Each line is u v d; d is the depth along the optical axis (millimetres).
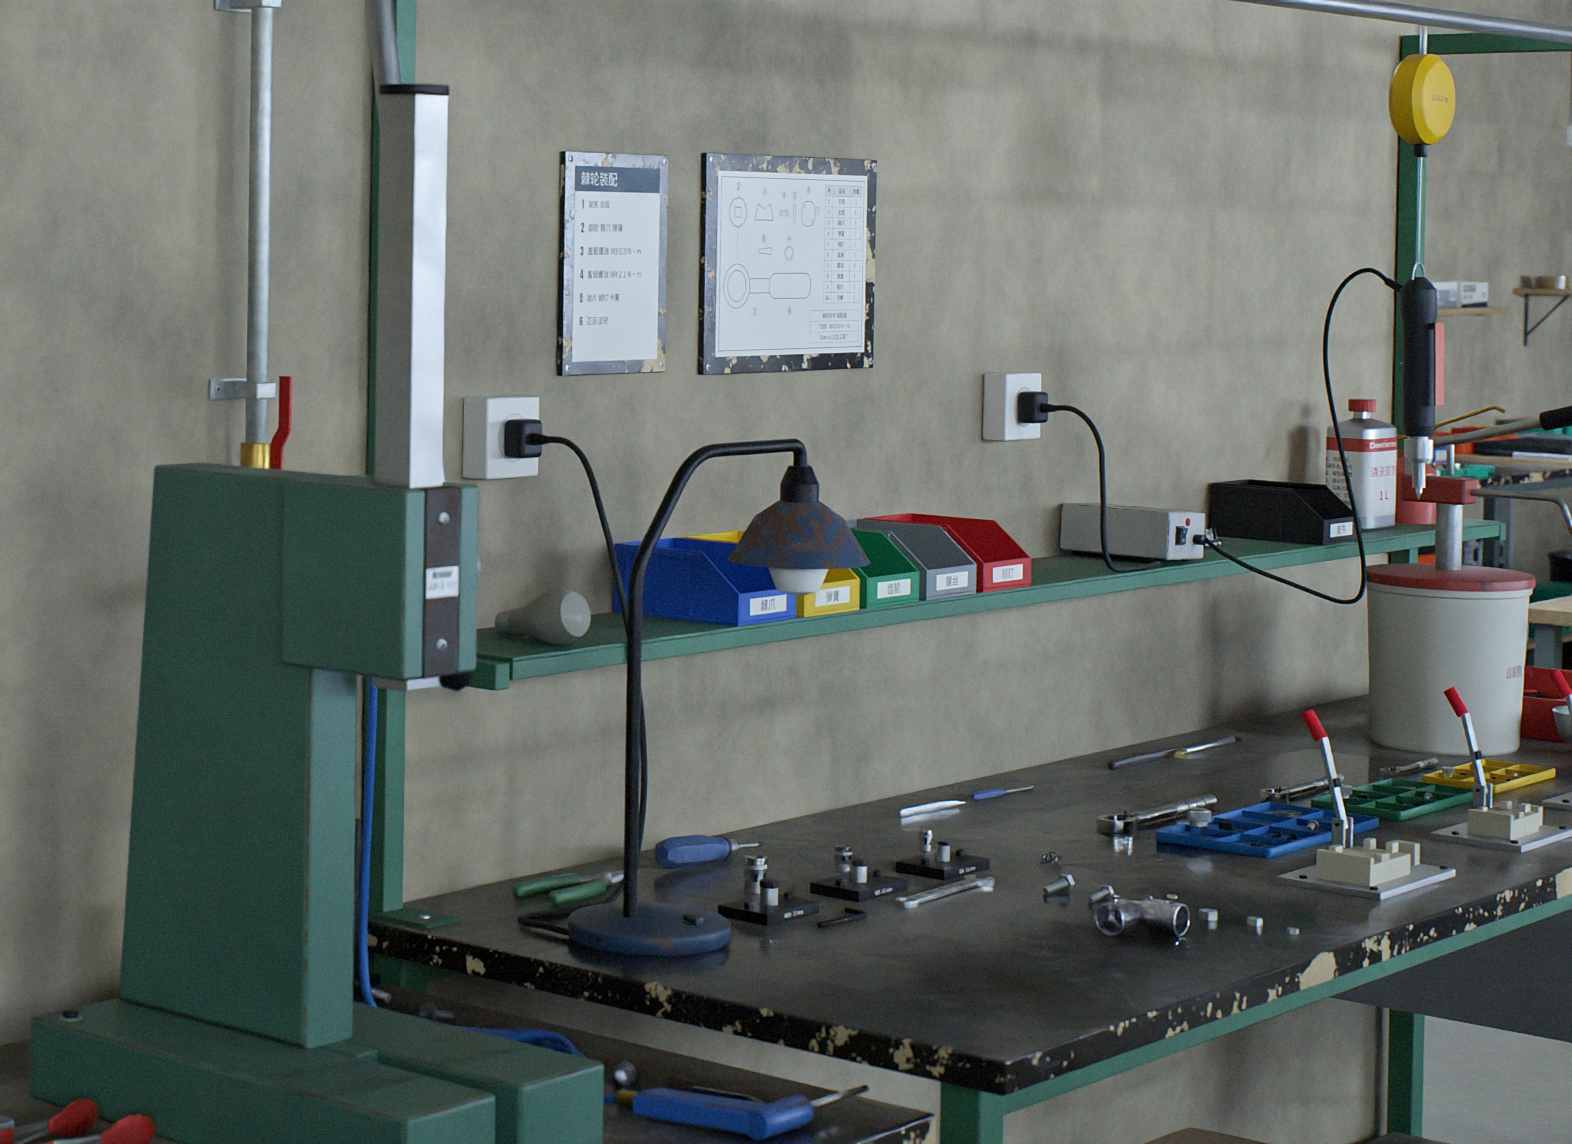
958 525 3813
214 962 2624
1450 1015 4238
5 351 2812
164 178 2947
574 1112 2503
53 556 2859
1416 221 4794
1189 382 4366
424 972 3147
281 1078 2466
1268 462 4539
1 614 2815
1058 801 3830
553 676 3379
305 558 2530
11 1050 2803
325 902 2566
